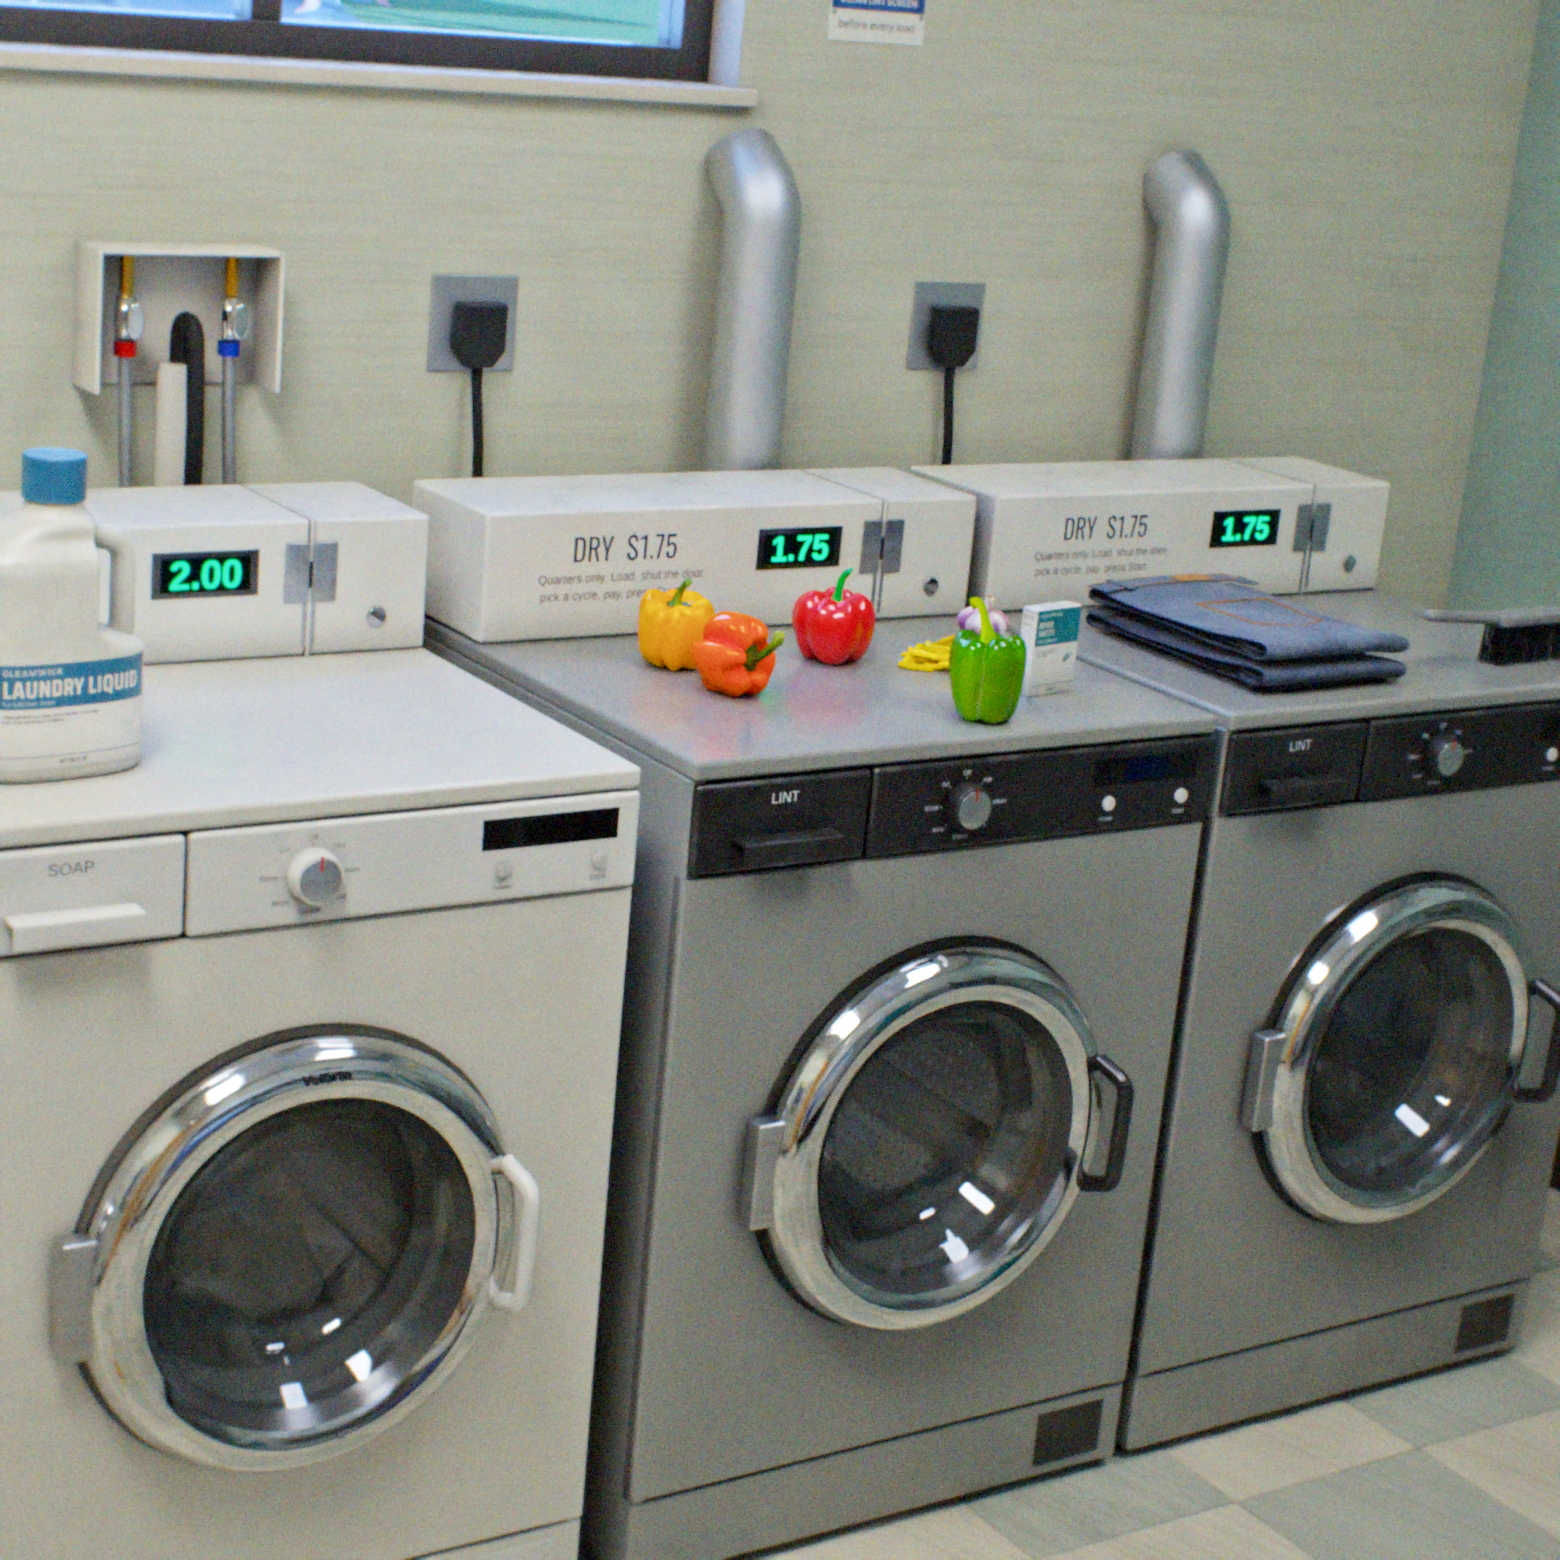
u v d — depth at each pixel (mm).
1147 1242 3472
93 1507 2748
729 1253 3092
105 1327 2648
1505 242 4420
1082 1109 3258
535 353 3565
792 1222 3070
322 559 3117
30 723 2597
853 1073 3055
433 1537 2983
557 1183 2940
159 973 2624
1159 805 3245
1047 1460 3462
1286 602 3645
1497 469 4471
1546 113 4332
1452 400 4463
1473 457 4510
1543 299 4367
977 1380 3355
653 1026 2995
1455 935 3548
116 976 2601
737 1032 3012
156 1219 2644
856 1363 3241
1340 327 4290
